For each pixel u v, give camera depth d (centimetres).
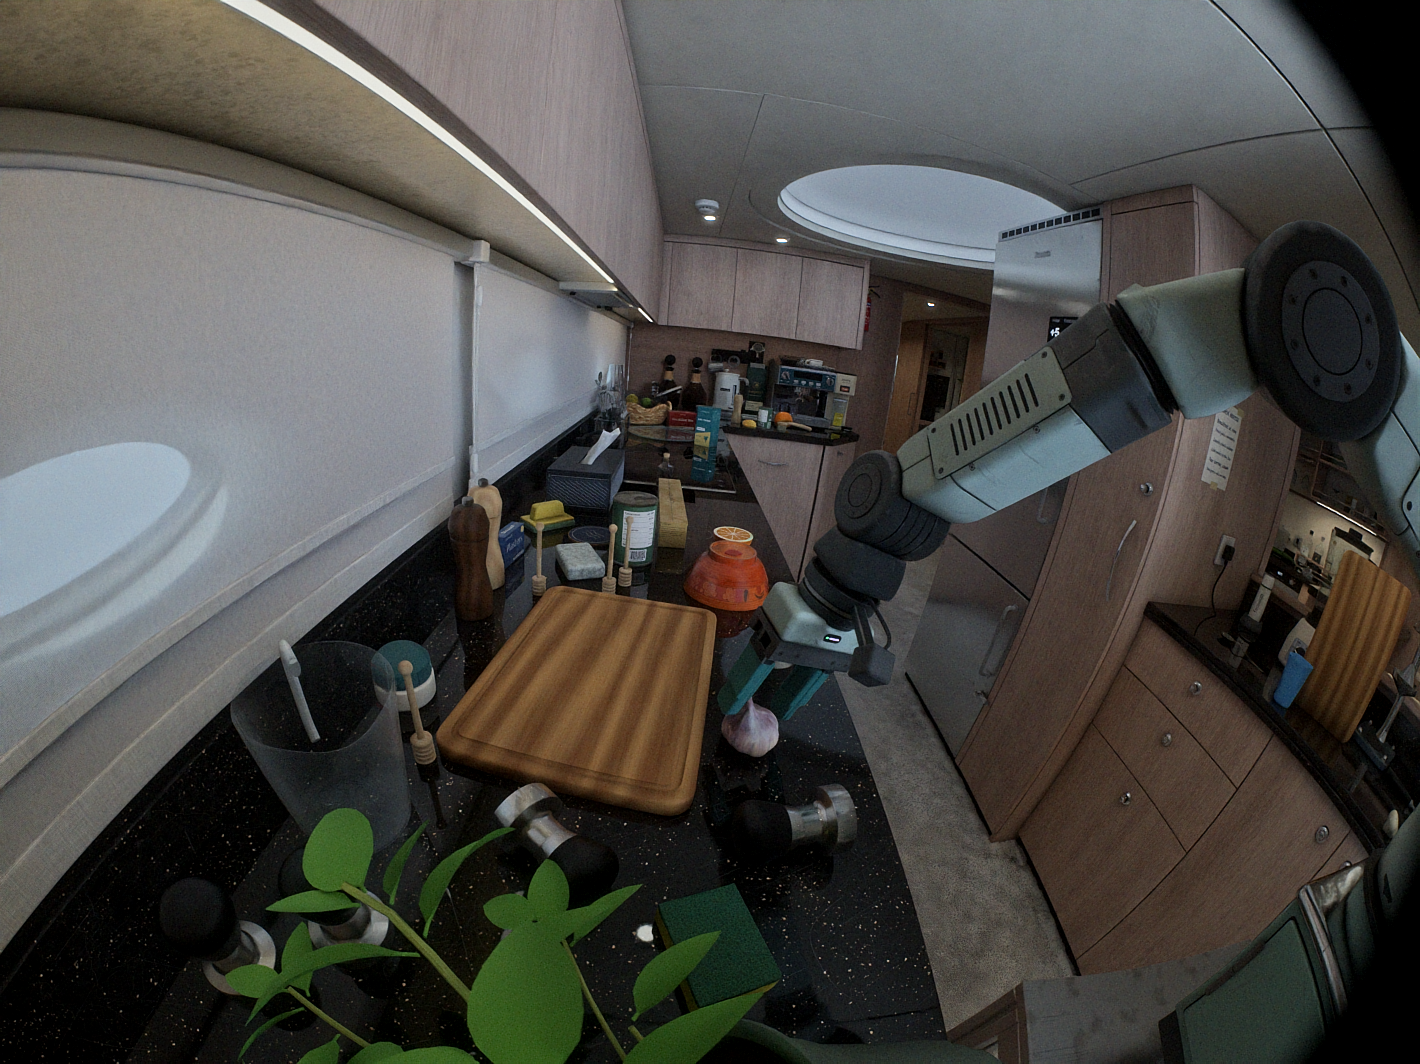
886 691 191.5
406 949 24.6
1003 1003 25.0
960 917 93.1
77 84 7.4
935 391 468.4
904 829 125.1
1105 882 68.6
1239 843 34.0
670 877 32.2
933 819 127.1
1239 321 9.2
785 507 258.5
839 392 268.4
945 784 140.4
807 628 37.4
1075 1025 17.8
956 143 81.0
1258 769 35.9
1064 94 43.3
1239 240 40.5
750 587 71.0
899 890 29.5
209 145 19.7
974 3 32.9
